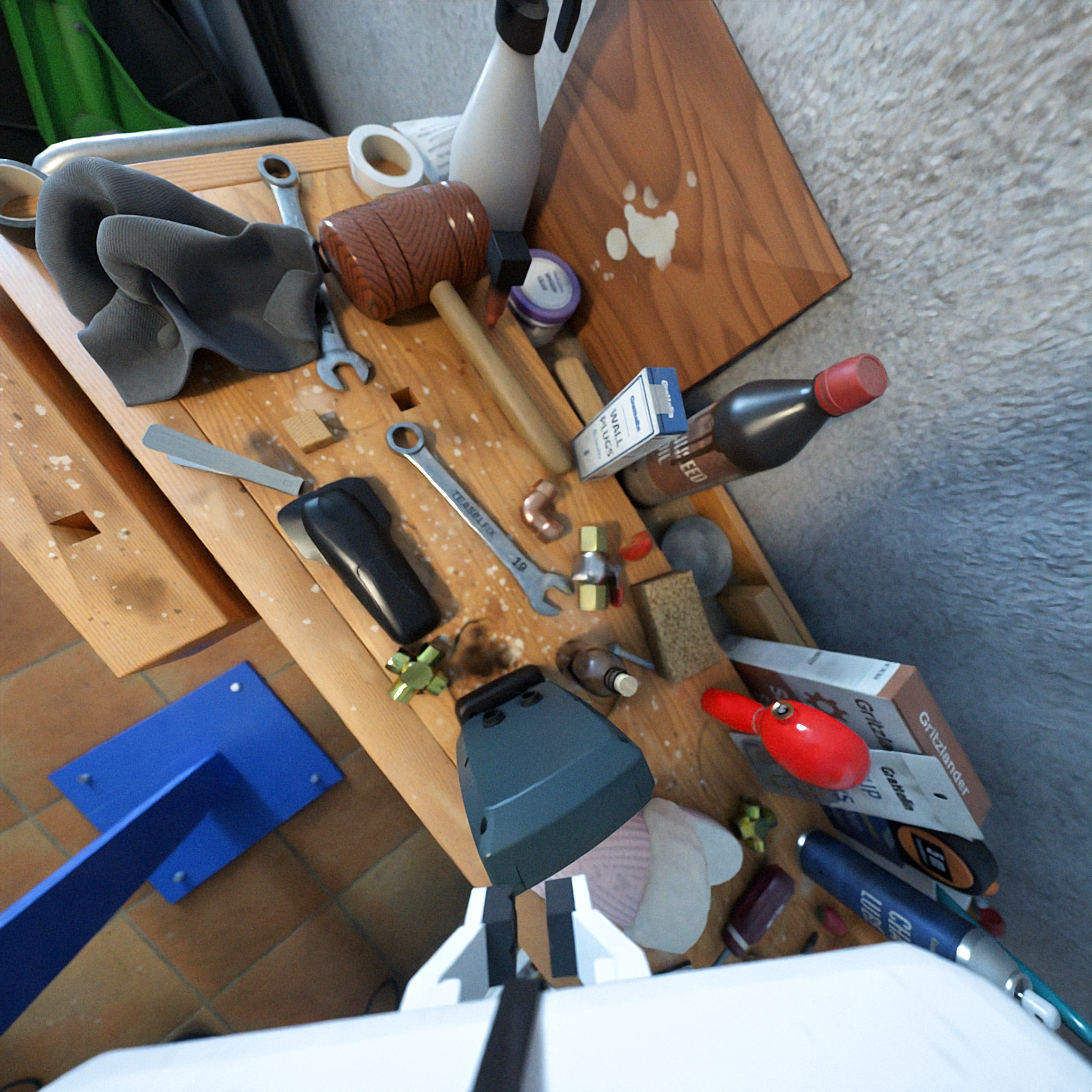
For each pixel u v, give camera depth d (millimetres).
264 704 956
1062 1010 300
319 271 272
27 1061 775
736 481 451
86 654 864
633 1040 69
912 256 241
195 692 912
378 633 297
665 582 357
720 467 298
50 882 532
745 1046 67
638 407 257
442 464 326
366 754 1031
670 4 251
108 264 220
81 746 847
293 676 992
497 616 329
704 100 264
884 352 279
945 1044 65
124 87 462
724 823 387
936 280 238
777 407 248
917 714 285
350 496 284
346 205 321
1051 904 437
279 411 289
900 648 405
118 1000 827
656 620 350
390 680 297
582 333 426
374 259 260
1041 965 505
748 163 265
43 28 405
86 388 252
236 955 900
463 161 304
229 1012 886
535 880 169
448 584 318
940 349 254
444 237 279
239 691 941
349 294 297
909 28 195
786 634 422
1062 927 443
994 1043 64
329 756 1002
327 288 309
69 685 850
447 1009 78
